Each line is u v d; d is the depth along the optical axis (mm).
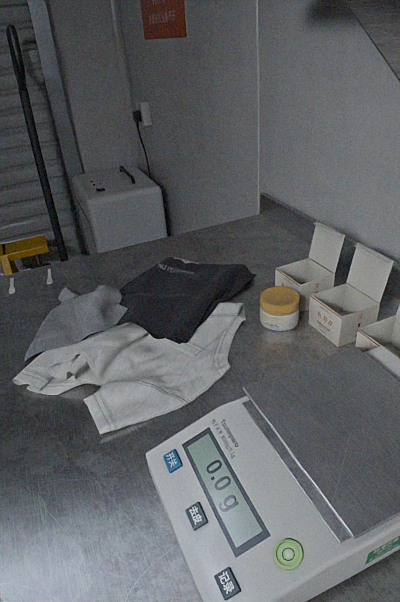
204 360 582
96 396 519
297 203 901
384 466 343
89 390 556
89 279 810
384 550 328
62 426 509
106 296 662
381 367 461
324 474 342
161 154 1702
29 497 432
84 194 1644
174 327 626
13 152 1798
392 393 408
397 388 412
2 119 1713
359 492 326
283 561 309
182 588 349
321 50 703
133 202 1634
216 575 315
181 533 352
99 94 1838
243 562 319
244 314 663
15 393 563
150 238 1734
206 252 867
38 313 724
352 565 317
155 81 1526
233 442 397
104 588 352
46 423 515
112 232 1660
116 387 529
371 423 380
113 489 433
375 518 307
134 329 620
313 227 828
